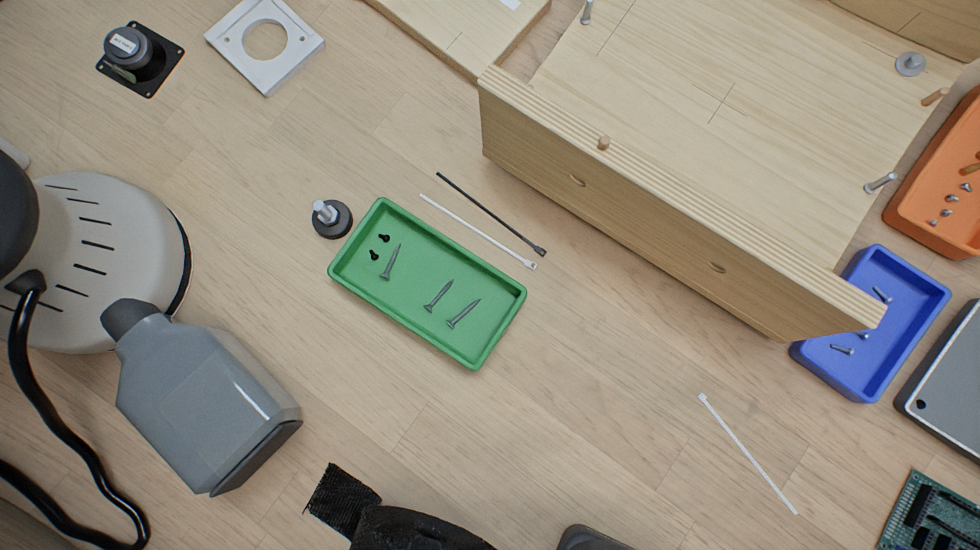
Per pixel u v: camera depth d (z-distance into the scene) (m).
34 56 0.469
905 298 0.425
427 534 0.366
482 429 0.415
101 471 0.395
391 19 0.471
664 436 0.413
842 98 0.425
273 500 0.407
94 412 0.419
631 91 0.427
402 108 0.460
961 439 0.398
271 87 0.455
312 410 0.418
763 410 0.416
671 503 0.405
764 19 0.437
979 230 0.431
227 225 0.444
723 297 0.393
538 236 0.440
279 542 0.402
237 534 0.404
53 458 0.414
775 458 0.410
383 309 0.409
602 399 0.418
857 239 0.438
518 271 0.435
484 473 0.409
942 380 0.405
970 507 0.394
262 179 0.450
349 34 0.472
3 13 0.475
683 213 0.319
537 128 0.336
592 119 0.424
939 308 0.408
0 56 0.469
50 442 0.416
